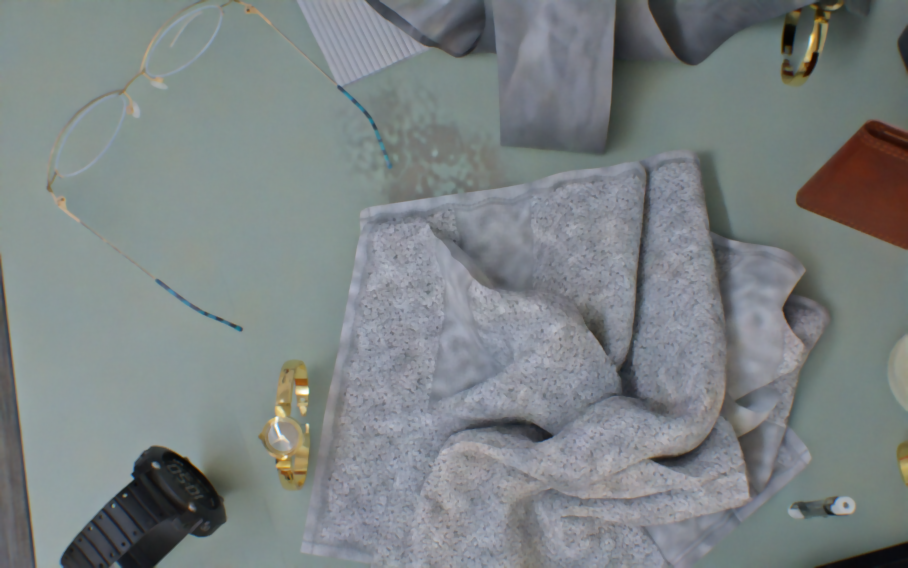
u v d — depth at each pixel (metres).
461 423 0.576
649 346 0.573
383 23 0.652
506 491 0.566
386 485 0.591
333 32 0.651
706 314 0.549
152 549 0.582
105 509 0.506
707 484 0.561
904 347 0.600
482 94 0.647
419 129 0.642
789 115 0.646
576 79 0.594
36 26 0.654
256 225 0.628
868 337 0.616
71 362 0.609
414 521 0.556
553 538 0.585
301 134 0.640
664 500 0.572
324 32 0.650
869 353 0.614
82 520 0.590
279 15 0.657
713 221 0.631
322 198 0.632
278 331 0.614
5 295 0.617
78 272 0.620
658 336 0.569
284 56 0.651
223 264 0.622
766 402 0.575
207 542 0.588
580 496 0.552
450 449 0.555
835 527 0.593
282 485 0.562
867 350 0.615
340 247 0.625
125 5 0.658
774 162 0.639
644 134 0.642
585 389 0.548
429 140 0.640
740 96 0.648
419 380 0.595
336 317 0.616
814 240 0.629
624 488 0.552
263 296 0.618
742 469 0.549
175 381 0.607
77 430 0.600
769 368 0.572
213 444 0.599
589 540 0.578
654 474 0.541
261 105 0.644
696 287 0.561
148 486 0.517
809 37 0.657
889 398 0.609
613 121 0.644
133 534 0.503
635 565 0.581
